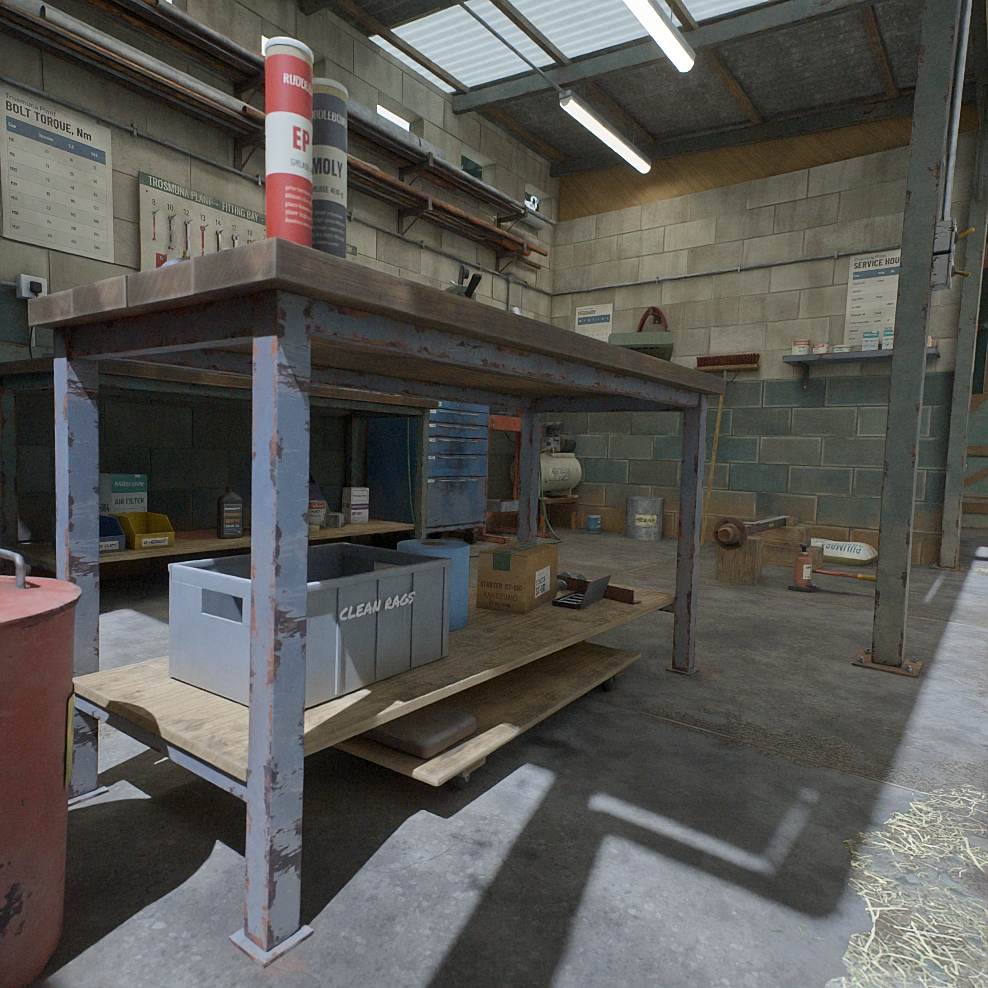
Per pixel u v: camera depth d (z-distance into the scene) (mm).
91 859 1039
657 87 4460
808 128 4521
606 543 4799
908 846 1143
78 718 1195
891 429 2084
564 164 5624
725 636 2410
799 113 4619
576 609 1790
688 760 1421
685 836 1141
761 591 3250
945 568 4127
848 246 4494
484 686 1557
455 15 3862
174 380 2552
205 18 3297
